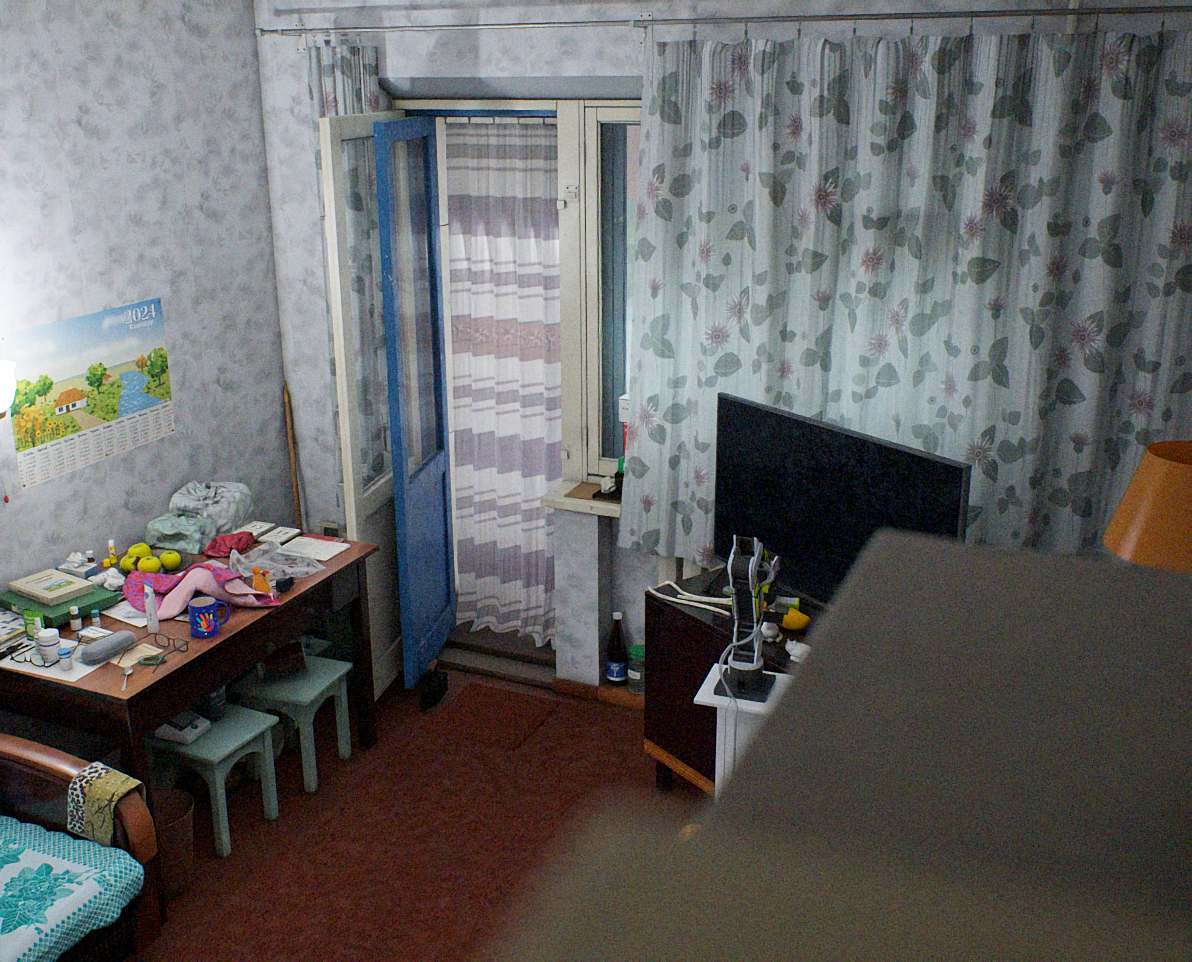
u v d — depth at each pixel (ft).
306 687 13.967
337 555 14.144
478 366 16.756
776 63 12.448
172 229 14.589
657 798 13.891
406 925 11.892
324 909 12.132
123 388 14.170
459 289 16.681
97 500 14.010
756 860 0.383
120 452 14.241
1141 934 0.348
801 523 12.491
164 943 11.713
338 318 14.041
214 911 12.122
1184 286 11.602
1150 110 11.400
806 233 12.839
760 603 11.098
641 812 0.411
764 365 13.341
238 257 15.693
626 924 0.355
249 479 16.389
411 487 15.459
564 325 15.295
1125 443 12.353
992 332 12.431
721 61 12.710
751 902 0.364
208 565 12.740
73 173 13.174
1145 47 11.117
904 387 12.849
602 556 15.678
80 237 13.358
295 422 16.940
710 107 12.796
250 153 15.674
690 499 14.377
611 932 0.352
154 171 14.224
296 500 17.007
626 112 14.231
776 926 0.353
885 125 12.177
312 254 16.074
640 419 14.354
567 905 0.365
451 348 18.041
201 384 15.343
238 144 15.453
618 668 15.972
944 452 12.974
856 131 12.476
